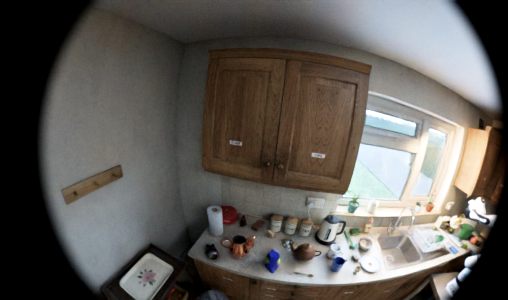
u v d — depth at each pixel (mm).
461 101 780
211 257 836
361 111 772
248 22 827
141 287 518
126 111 750
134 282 523
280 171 920
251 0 571
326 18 659
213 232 1048
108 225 582
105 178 602
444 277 469
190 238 1674
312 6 571
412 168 1199
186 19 710
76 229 326
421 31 405
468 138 797
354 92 764
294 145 880
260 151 921
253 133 898
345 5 490
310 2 539
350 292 763
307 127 843
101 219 534
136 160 899
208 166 993
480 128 736
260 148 917
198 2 544
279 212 1340
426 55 579
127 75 678
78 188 392
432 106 902
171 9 552
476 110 721
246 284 875
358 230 1181
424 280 659
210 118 918
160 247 1110
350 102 777
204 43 1122
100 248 460
